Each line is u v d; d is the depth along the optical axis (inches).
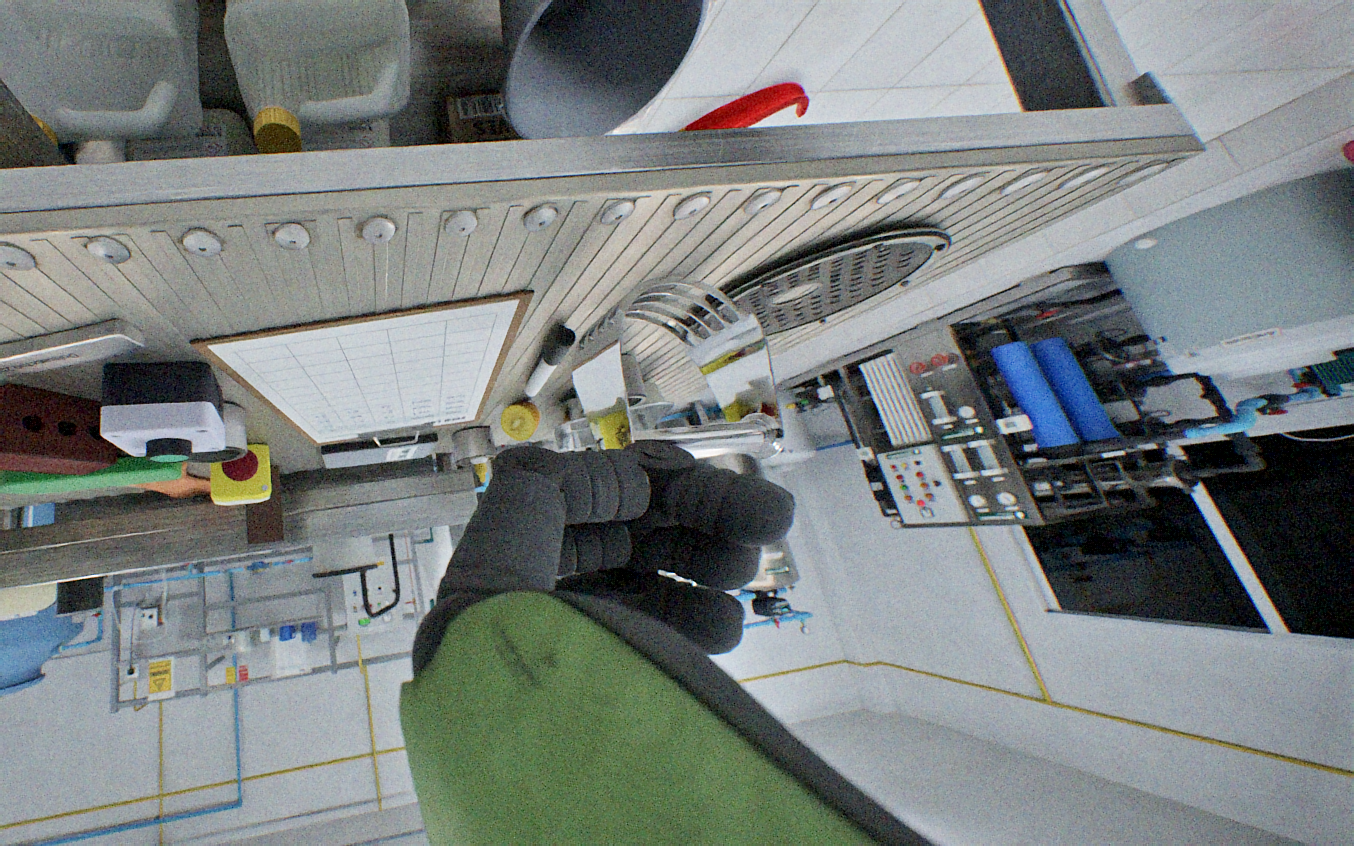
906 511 102.53
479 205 7.99
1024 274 77.89
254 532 24.16
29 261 7.61
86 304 9.13
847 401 119.39
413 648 2.22
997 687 115.55
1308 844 77.58
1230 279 62.27
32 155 10.71
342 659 137.69
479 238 8.84
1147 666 92.04
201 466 24.51
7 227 7.13
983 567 115.39
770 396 11.31
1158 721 91.53
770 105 40.96
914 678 133.90
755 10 34.00
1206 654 85.18
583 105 23.96
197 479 26.80
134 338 10.03
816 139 8.86
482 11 23.89
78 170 7.49
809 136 8.86
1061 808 93.05
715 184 8.40
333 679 136.09
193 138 25.83
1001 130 9.29
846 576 149.73
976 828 91.21
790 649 147.80
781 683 144.83
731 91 40.56
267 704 133.14
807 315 14.99
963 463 91.63
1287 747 78.45
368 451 24.97
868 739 127.13
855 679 145.86
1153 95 10.08
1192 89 48.60
